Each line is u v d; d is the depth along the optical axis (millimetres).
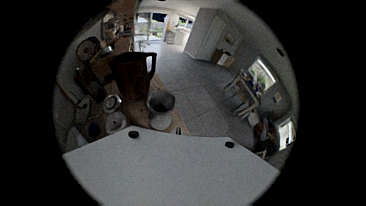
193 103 1293
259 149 1125
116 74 143
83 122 140
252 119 1674
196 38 1833
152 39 3271
